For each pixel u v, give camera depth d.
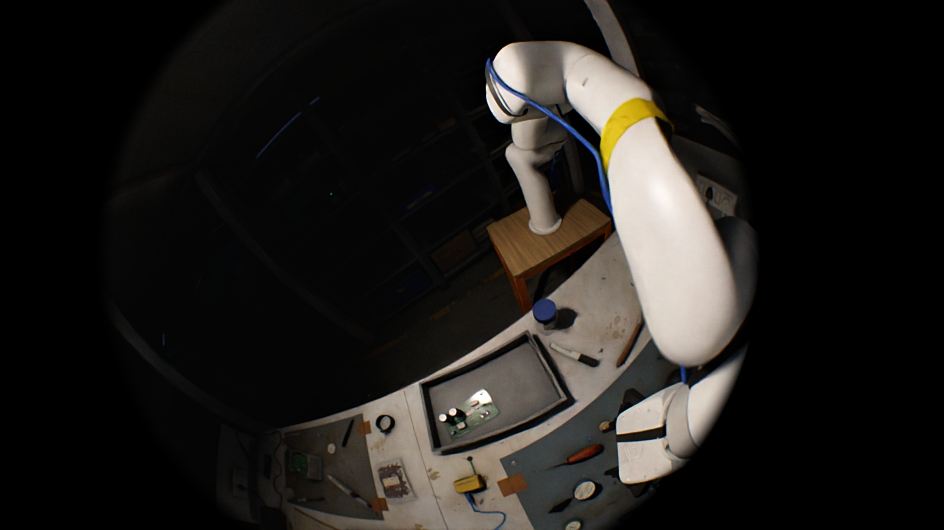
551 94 0.144
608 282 0.423
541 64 0.118
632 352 0.270
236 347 2.639
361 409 0.561
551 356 0.405
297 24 0.430
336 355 2.074
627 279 0.384
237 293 3.921
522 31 0.808
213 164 0.980
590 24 0.938
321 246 2.579
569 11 0.970
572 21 1.175
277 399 1.987
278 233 7.085
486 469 0.276
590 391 0.286
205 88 0.324
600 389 0.273
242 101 0.660
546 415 0.310
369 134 6.416
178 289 1.588
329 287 2.080
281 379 2.288
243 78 0.528
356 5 0.522
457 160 1.475
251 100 0.732
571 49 0.097
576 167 1.540
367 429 0.490
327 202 7.183
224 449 0.341
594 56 0.080
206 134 0.624
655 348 0.228
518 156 0.487
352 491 0.304
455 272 1.875
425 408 0.441
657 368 0.196
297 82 1.070
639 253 0.072
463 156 1.478
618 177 0.081
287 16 0.322
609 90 0.080
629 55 0.193
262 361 2.971
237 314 3.768
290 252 1.372
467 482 0.250
